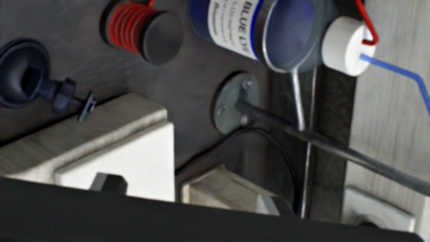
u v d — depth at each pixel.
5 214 0.125
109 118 0.628
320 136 0.731
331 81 0.810
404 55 0.668
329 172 0.859
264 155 0.889
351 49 0.609
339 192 0.858
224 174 0.804
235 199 0.766
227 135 0.820
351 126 0.744
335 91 0.810
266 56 0.650
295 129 0.747
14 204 0.129
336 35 0.613
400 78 0.680
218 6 0.670
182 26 0.620
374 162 0.691
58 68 0.612
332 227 0.144
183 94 0.741
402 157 0.710
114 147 0.602
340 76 0.798
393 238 0.143
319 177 0.873
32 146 0.585
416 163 0.701
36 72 0.548
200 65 0.745
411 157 0.702
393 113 0.700
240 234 0.134
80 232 0.123
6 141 0.597
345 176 0.773
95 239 0.122
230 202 0.757
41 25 0.583
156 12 0.601
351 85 0.792
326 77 0.812
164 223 0.133
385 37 0.676
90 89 0.647
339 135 0.828
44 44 0.592
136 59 0.676
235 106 0.796
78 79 0.632
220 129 0.793
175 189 0.785
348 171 0.767
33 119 0.610
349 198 0.766
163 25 0.603
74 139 0.596
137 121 0.626
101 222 0.129
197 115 0.769
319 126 0.845
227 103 0.786
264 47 0.643
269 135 0.831
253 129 0.821
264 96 0.846
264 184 0.912
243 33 0.657
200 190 0.776
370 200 0.748
